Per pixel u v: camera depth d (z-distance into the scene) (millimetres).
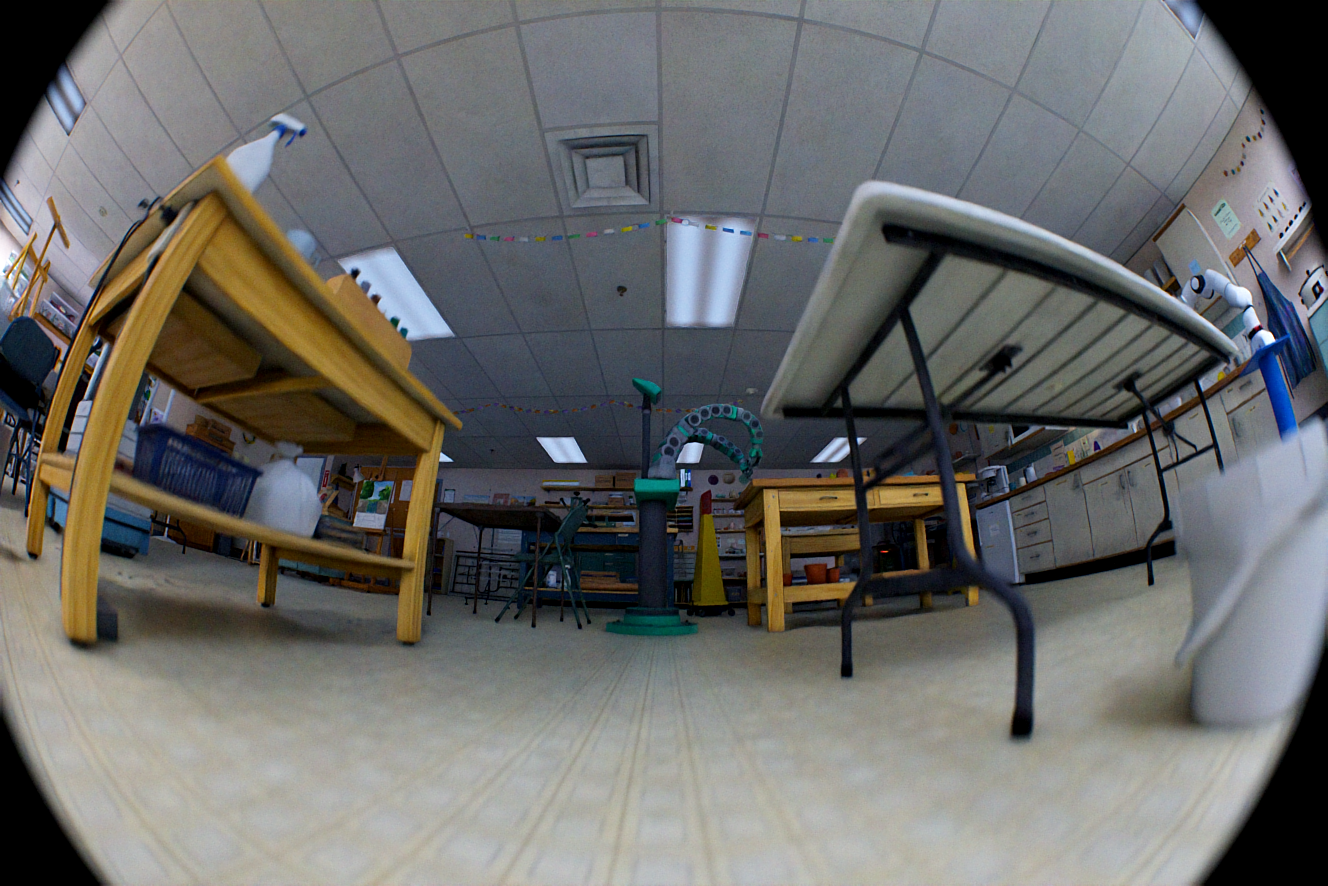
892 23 1005
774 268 2686
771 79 1423
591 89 1512
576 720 595
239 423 1078
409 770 317
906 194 444
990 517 3316
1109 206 1408
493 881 171
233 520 518
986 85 1121
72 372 330
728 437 5728
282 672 499
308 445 1366
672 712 661
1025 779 205
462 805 273
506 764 388
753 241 2461
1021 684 315
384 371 1037
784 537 3991
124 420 279
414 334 3372
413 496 1254
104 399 236
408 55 1168
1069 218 1666
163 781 91
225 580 1492
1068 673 422
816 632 1887
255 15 580
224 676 364
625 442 5951
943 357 819
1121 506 1751
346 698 487
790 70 1361
